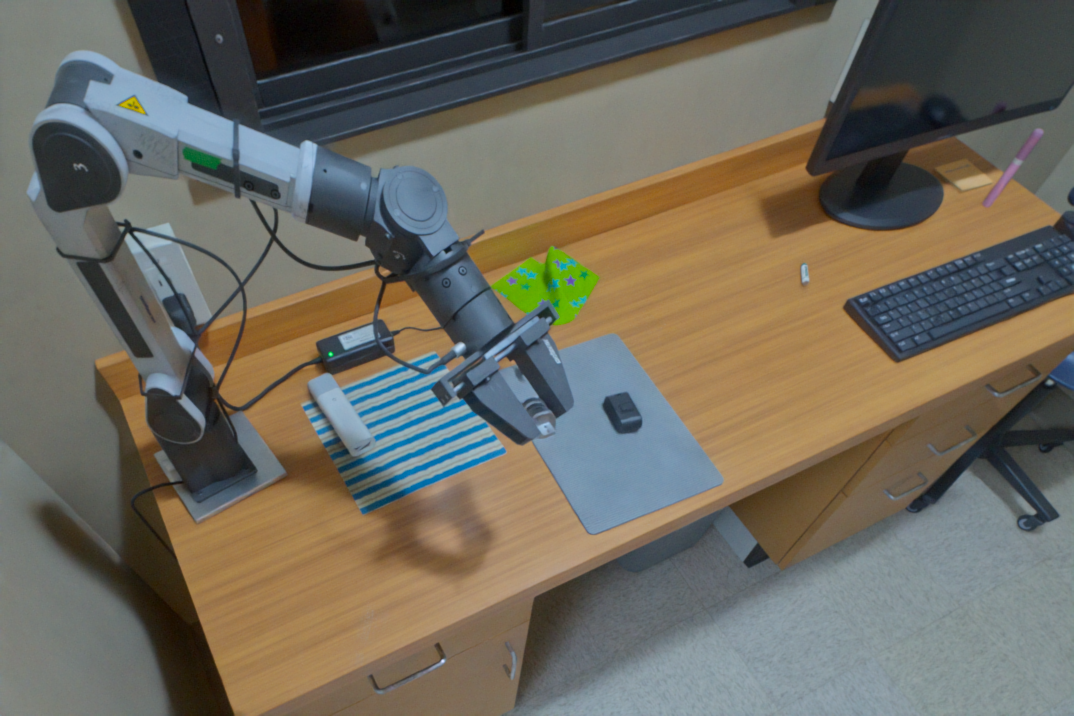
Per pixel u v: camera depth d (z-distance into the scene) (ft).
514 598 2.649
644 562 5.331
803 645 5.259
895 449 3.844
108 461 3.333
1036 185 5.469
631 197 3.443
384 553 2.684
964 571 5.575
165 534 3.974
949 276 3.365
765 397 3.075
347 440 2.829
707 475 2.862
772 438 2.971
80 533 3.424
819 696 5.080
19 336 2.630
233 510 2.761
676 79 3.075
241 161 1.639
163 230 2.517
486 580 2.638
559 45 2.787
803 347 3.217
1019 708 5.065
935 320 3.225
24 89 2.035
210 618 2.550
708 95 3.230
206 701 4.391
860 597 5.452
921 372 3.160
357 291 3.127
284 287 3.002
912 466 4.379
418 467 2.863
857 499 4.410
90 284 1.922
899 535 5.718
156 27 2.034
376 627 2.544
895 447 3.809
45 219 1.740
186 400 2.324
